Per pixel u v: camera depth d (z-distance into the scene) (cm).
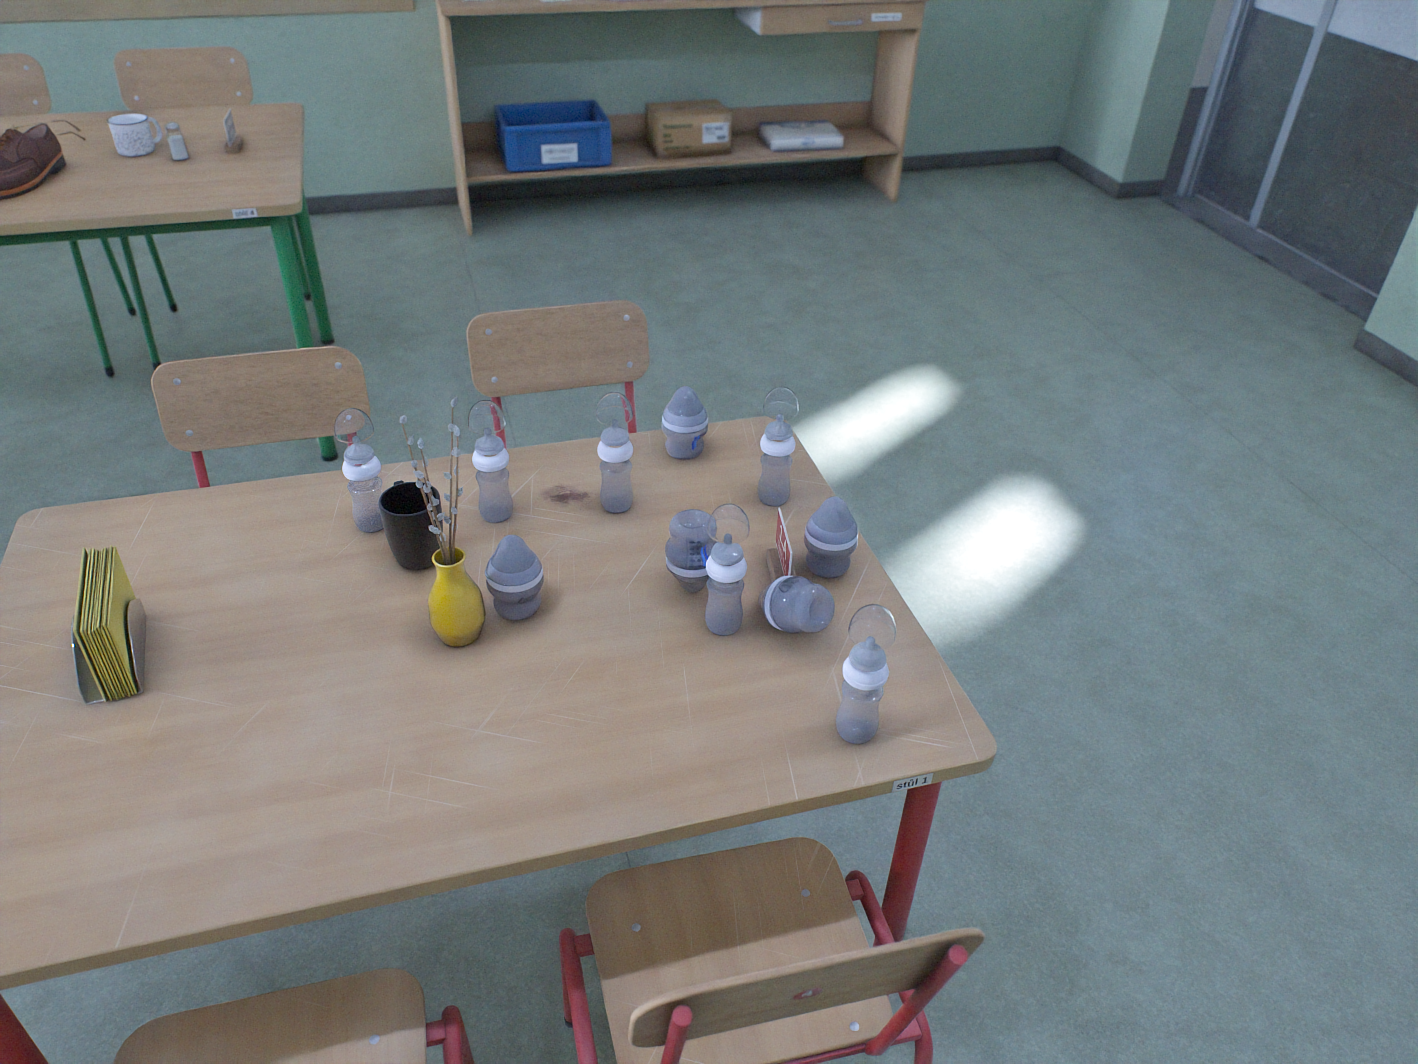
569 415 307.1
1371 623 245.4
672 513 163.3
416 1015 126.4
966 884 187.0
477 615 136.6
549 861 114.7
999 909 183.3
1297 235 415.8
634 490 167.8
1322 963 177.0
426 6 389.4
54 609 142.2
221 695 130.9
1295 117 408.3
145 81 309.0
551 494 166.3
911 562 258.1
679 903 139.3
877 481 285.2
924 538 265.9
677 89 432.0
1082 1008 169.6
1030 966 175.0
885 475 287.5
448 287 372.1
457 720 128.8
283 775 121.4
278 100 394.0
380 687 132.7
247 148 268.5
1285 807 202.5
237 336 339.1
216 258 385.6
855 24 401.2
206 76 312.5
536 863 114.3
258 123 284.5
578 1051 125.1
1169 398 325.2
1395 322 340.1
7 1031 113.9
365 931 176.5
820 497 167.8
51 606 142.6
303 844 114.2
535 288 373.6
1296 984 173.9
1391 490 289.0
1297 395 329.1
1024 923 181.3
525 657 137.6
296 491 165.0
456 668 135.7
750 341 346.7
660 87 429.7
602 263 392.1
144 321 311.6
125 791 119.0
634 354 204.8
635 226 421.2
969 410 316.0
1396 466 298.6
